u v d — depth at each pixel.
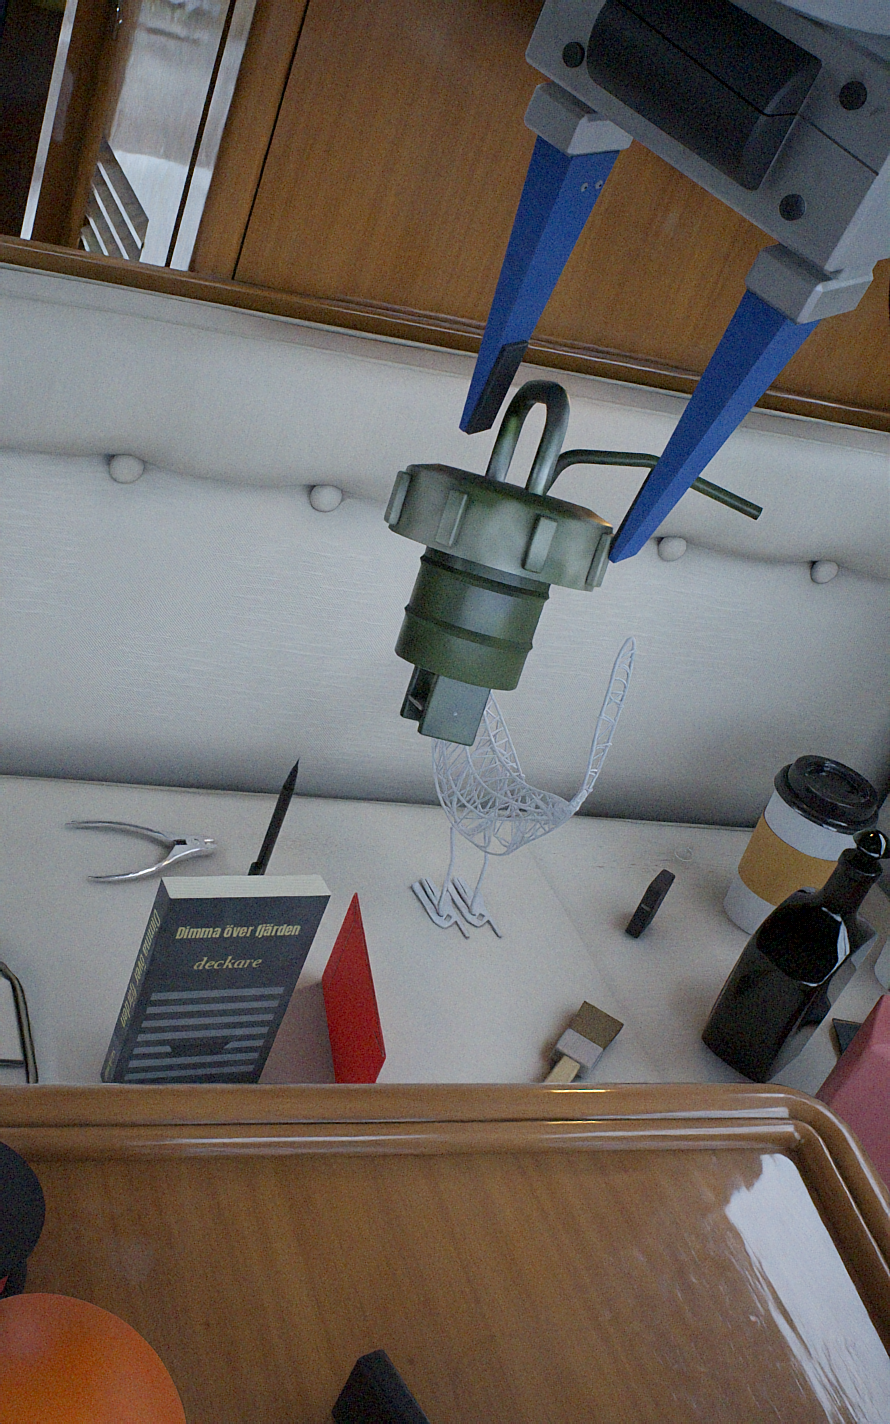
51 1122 0.680
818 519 1.413
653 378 1.417
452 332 1.339
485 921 1.327
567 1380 0.659
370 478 1.281
